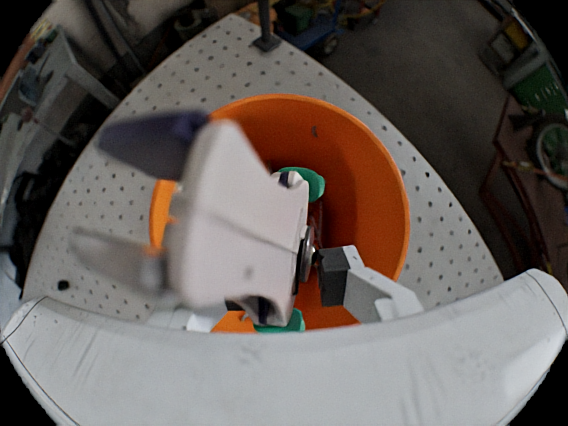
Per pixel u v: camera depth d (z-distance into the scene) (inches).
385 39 55.84
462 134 53.09
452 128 53.21
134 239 19.05
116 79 43.14
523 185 32.06
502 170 52.20
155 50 46.09
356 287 2.90
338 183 13.79
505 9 47.61
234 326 8.90
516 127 31.98
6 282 25.92
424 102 53.83
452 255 18.73
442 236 18.90
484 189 49.91
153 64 49.77
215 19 34.24
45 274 18.66
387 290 2.47
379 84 54.19
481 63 56.10
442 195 19.22
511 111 33.51
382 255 9.46
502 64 53.30
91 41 27.69
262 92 20.09
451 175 52.04
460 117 53.57
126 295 18.60
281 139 12.14
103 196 19.42
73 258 18.88
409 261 18.75
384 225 9.80
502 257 49.87
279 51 20.53
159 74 20.51
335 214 16.44
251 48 20.60
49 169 37.74
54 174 37.78
